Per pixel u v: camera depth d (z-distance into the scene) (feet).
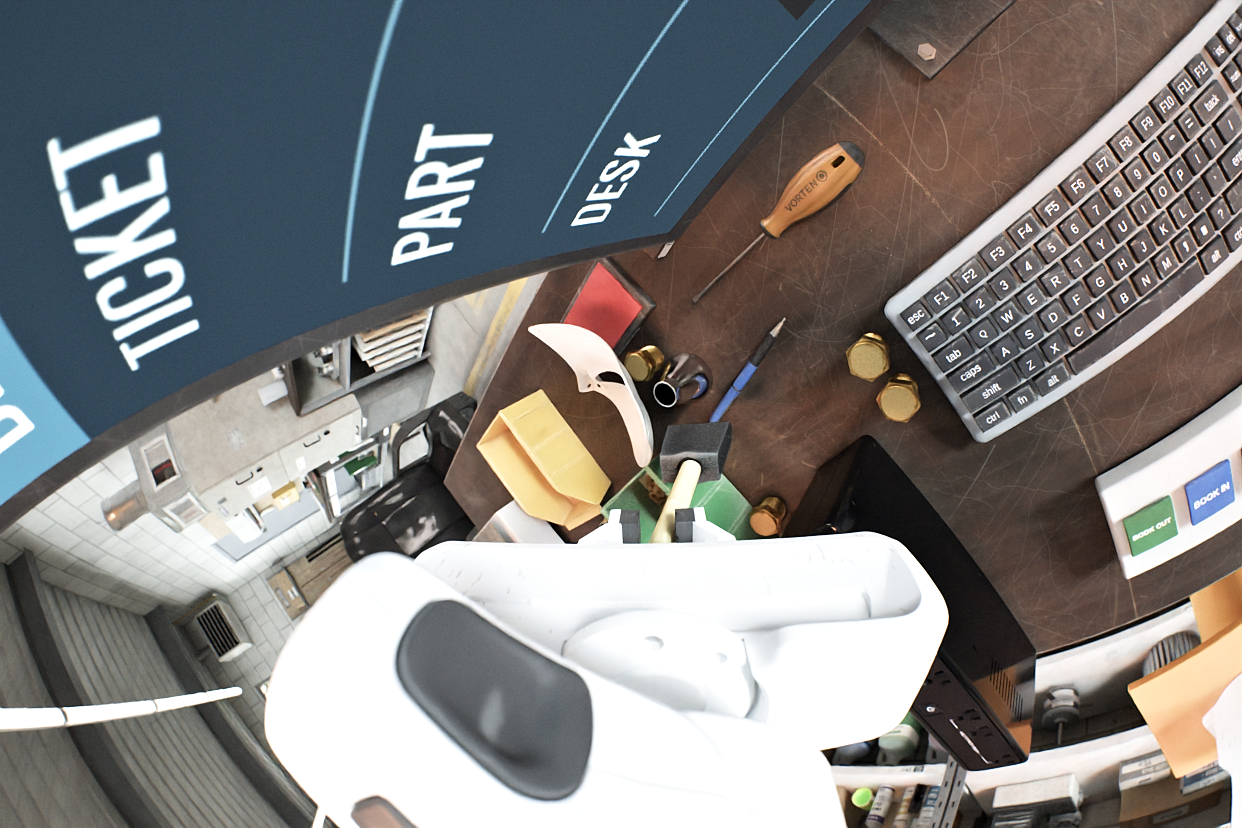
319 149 0.177
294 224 0.207
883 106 0.724
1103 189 0.452
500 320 6.706
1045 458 0.816
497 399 2.203
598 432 1.833
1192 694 0.521
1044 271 0.631
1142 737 1.425
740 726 0.224
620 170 0.413
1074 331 0.625
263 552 13.761
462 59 0.189
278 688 0.168
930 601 0.363
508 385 2.085
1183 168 0.284
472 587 0.488
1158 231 0.395
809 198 0.862
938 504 1.069
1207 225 0.292
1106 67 0.330
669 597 0.459
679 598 0.456
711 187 0.602
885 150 0.776
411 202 0.268
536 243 0.438
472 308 7.030
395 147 0.216
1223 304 0.340
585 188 0.404
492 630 0.198
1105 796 1.700
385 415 9.352
